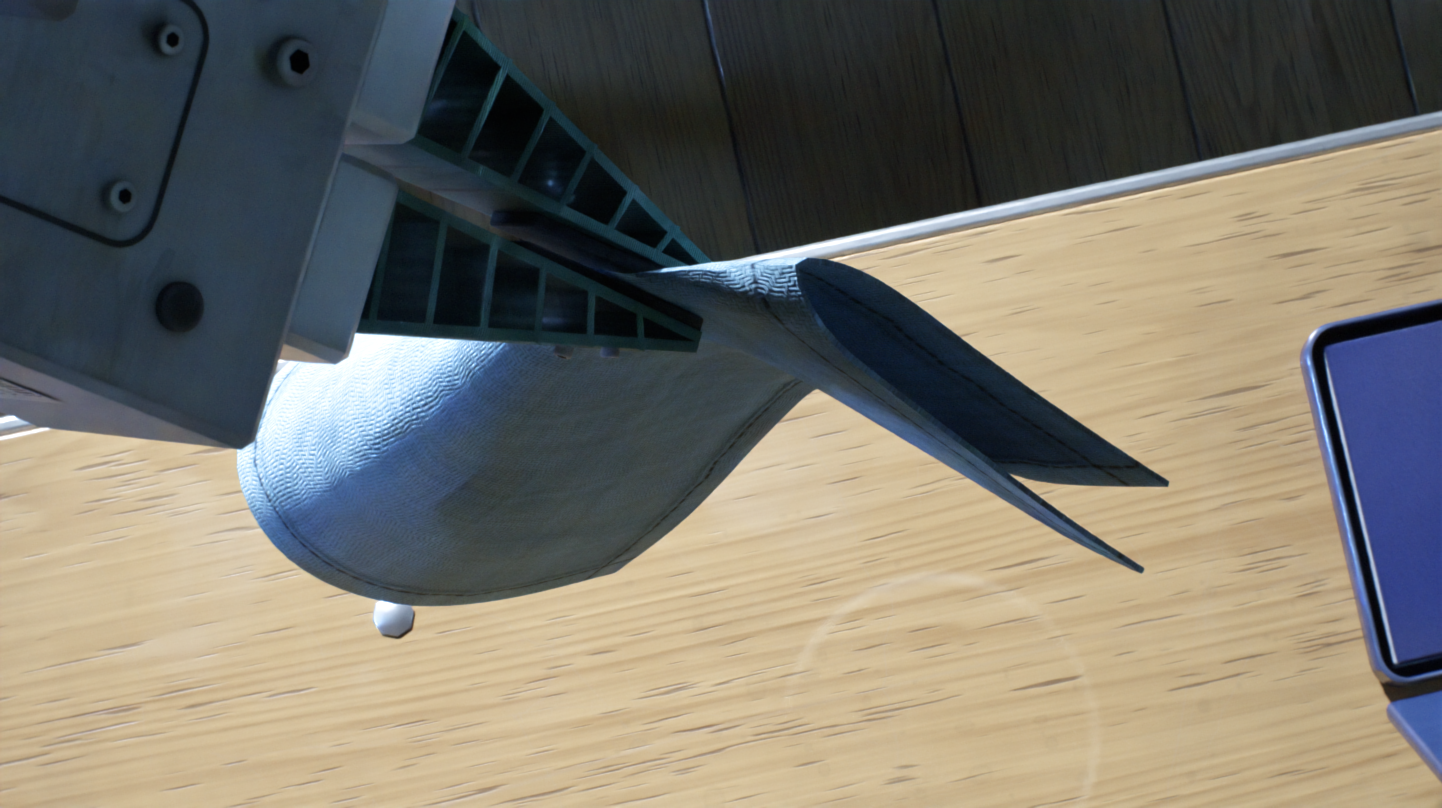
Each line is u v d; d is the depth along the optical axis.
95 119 0.490
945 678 0.812
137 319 0.495
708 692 0.811
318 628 0.812
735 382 0.652
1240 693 0.812
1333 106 1.549
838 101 1.547
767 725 0.810
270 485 0.681
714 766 0.808
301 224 0.508
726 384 0.651
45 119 0.486
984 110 1.547
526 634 0.812
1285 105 1.548
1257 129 1.547
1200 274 0.825
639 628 0.813
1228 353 0.822
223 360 0.502
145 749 0.808
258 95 0.504
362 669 0.811
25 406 0.528
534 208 0.555
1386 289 0.825
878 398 0.567
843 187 1.542
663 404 0.642
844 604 0.814
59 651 0.811
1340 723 0.811
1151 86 1.549
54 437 0.817
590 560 0.708
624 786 0.808
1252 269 0.825
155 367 0.496
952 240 0.825
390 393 0.639
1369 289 0.825
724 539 0.815
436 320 0.555
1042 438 0.596
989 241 0.825
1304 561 0.816
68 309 0.489
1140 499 0.817
